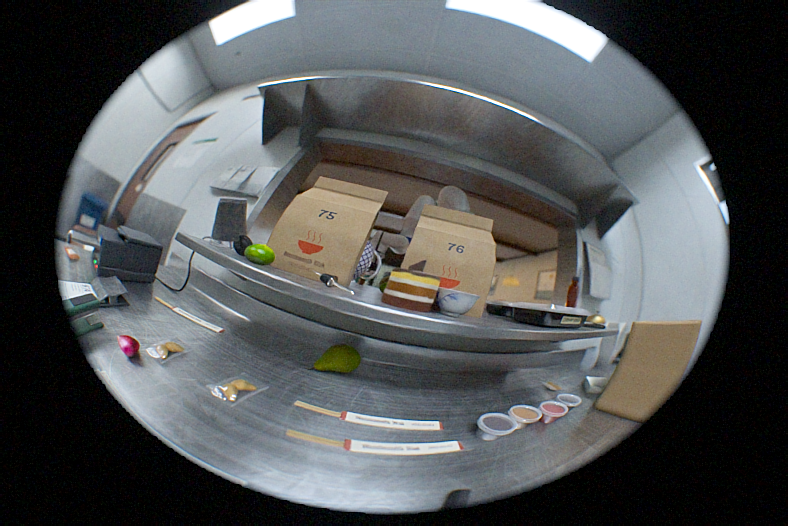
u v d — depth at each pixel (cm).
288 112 53.5
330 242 36.7
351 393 21.6
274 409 11.3
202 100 88.2
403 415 16.9
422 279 27.9
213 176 54.0
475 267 37.6
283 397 14.8
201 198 50.8
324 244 36.5
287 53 64.2
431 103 42.6
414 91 38.7
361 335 40.7
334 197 43.8
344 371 27.6
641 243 65.5
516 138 46.0
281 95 42.4
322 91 41.8
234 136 61.9
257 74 87.2
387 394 23.5
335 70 96.5
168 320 16.2
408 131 59.2
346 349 30.6
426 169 66.7
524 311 34.1
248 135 62.0
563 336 22.5
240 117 68.1
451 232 43.0
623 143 63.7
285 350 30.7
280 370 22.1
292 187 62.5
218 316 31.0
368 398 21.0
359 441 8.9
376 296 37.8
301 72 97.3
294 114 55.0
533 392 22.5
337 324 43.8
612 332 22.6
